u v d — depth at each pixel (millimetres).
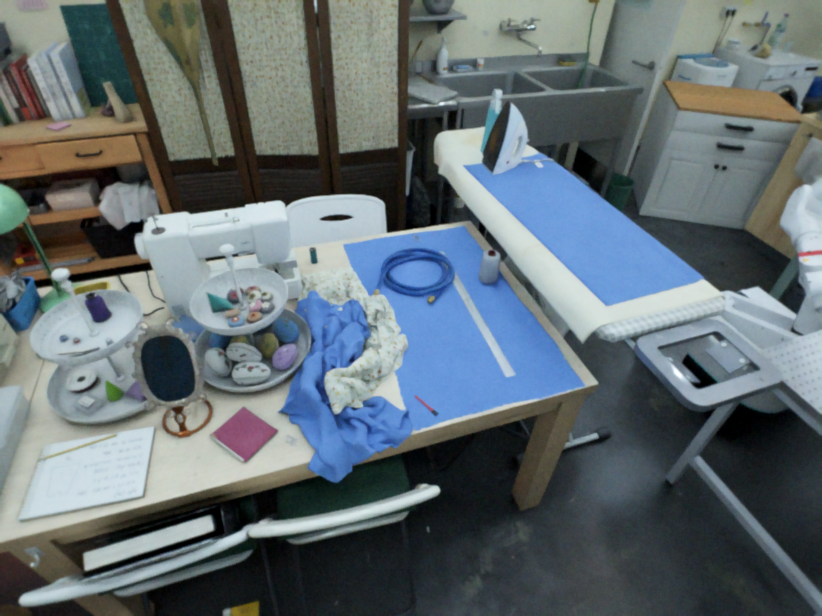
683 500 1818
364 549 1655
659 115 3376
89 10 2201
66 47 2188
